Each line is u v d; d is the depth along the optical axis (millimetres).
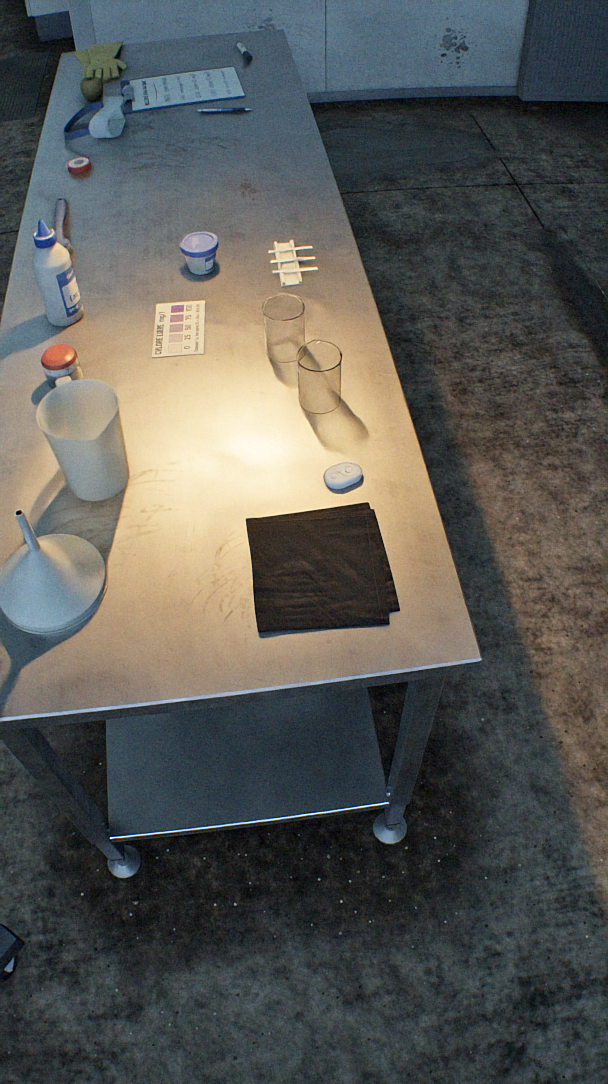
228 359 1393
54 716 1014
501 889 1713
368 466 1246
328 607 1095
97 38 3464
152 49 2261
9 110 3982
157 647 1067
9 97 4090
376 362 1385
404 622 1086
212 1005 1575
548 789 1847
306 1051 1518
